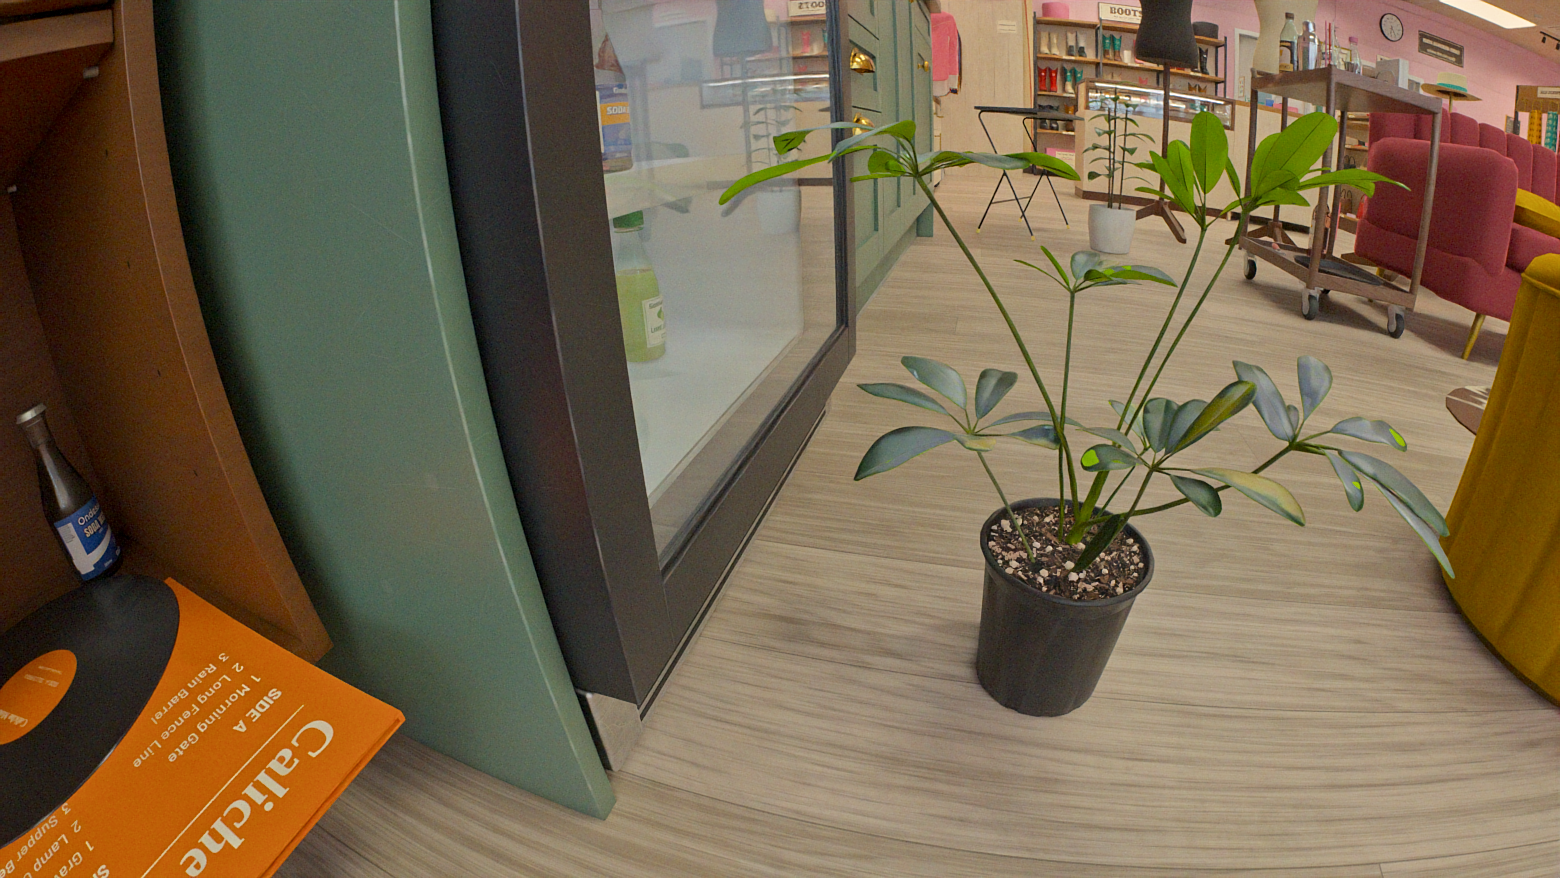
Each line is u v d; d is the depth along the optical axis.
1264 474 0.731
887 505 0.729
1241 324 1.363
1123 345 1.201
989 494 0.736
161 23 0.202
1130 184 3.928
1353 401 0.937
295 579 0.319
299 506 0.340
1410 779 0.310
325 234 0.231
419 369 0.247
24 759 0.192
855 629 0.556
